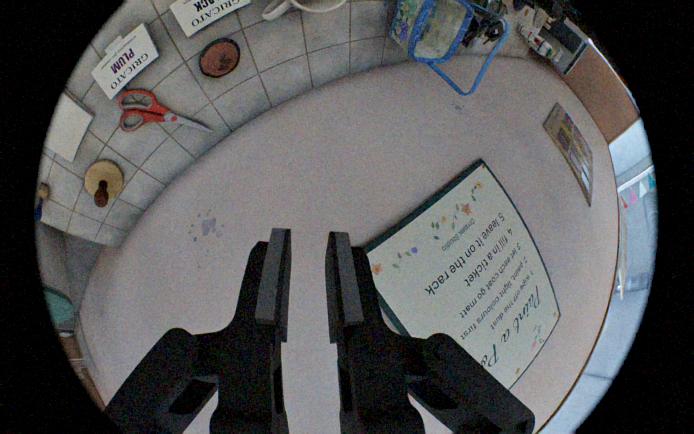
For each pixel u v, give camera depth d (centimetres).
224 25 13.5
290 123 33.3
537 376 17.5
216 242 27.1
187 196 29.5
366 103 34.6
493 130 33.9
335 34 25.4
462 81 39.1
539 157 32.7
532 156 32.5
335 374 21.9
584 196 30.0
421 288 24.4
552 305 21.7
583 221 27.6
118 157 15.4
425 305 23.8
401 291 24.4
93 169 10.7
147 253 26.2
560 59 42.1
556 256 25.5
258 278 5.4
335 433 18.1
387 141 31.9
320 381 21.5
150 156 21.9
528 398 15.7
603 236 25.6
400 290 24.4
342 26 24.1
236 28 15.1
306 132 32.5
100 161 11.7
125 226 25.3
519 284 23.7
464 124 33.8
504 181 30.1
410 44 24.9
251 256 6.0
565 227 27.2
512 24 29.1
